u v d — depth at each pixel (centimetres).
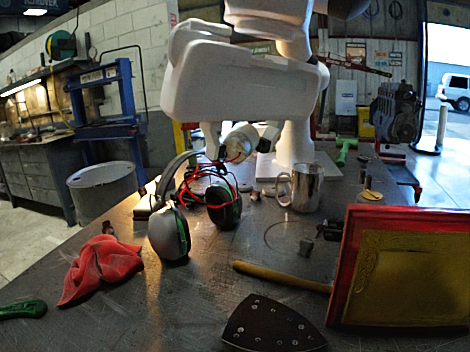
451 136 488.0
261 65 22.9
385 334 30.3
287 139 93.4
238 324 35.1
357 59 480.4
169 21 198.8
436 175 286.5
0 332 30.0
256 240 56.9
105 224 59.5
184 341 33.3
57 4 551.7
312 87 29.9
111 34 217.9
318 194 64.8
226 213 59.2
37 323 33.8
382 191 74.2
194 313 38.4
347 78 503.5
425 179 278.1
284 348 30.5
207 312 38.6
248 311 37.4
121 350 31.2
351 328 32.4
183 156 50.1
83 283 39.8
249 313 36.9
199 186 88.7
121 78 181.0
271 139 31.4
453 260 23.2
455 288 24.3
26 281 43.6
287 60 25.9
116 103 246.2
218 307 39.5
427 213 23.2
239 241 57.1
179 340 33.4
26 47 263.0
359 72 489.6
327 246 52.3
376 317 29.3
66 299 39.8
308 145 93.9
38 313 34.7
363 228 25.8
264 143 31.2
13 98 299.1
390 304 28.1
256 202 74.5
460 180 264.5
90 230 64.1
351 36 465.9
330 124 553.6
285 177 87.1
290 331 33.0
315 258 49.2
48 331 32.7
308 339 31.3
